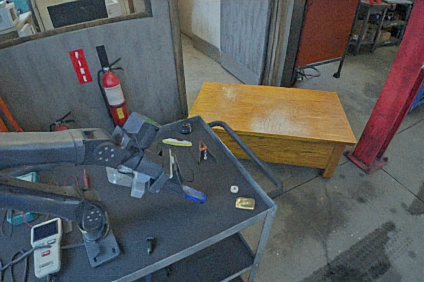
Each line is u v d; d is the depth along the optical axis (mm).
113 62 1676
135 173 616
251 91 2083
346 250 1404
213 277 865
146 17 1683
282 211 1640
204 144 852
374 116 1720
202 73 3349
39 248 553
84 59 1634
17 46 1381
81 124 1915
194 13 3708
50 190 463
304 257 1389
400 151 2057
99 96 1849
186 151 851
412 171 1867
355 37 3841
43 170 792
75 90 1734
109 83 1691
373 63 3608
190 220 642
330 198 1707
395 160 1973
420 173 1845
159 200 694
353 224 1537
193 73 3355
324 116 1775
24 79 1516
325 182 1821
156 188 567
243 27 2664
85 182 735
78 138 431
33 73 1524
